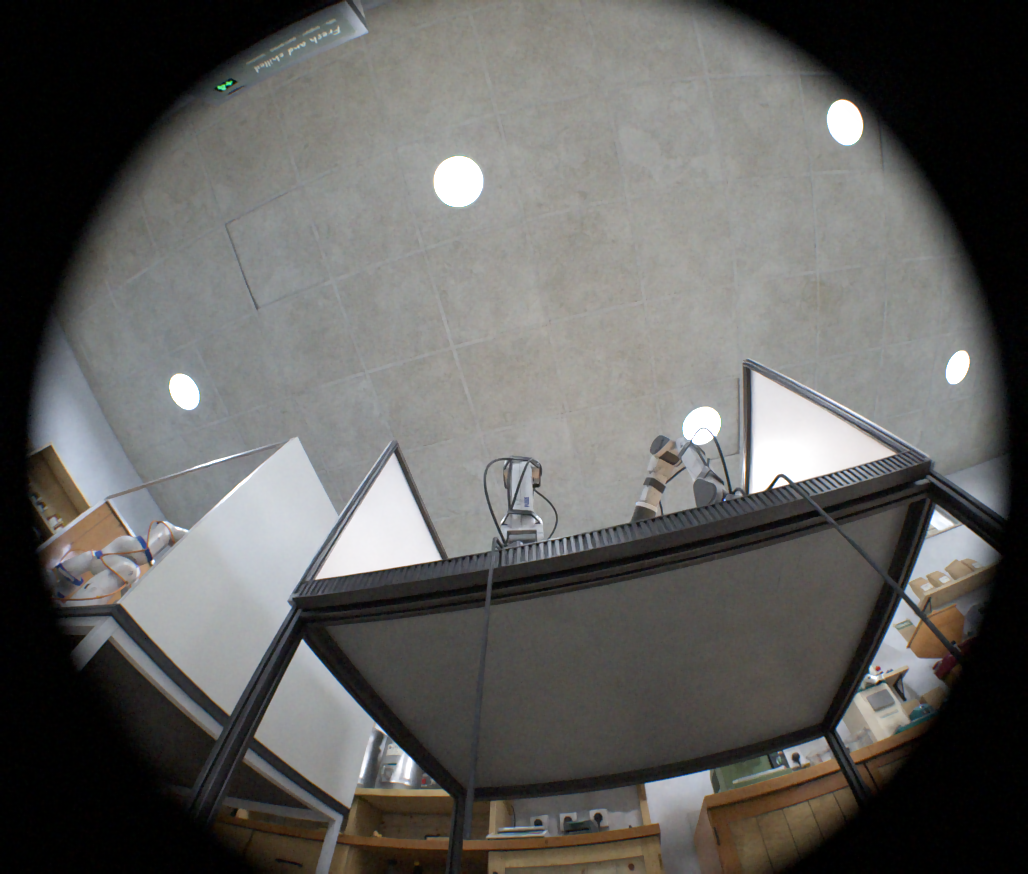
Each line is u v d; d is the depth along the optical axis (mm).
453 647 726
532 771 1004
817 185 1860
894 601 657
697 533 562
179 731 966
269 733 1036
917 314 2159
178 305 2193
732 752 971
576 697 807
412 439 2644
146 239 1981
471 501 2864
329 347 2356
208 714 869
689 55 1593
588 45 1600
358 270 2149
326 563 835
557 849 1102
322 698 1332
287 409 2544
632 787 1674
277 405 2530
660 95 1708
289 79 1635
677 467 1011
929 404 2460
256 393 2489
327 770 1217
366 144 1834
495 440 2644
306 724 1206
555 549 598
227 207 1942
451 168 1906
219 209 1943
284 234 2042
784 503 540
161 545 1205
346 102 1722
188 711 814
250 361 2386
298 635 635
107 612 693
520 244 2096
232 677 979
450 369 2426
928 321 2173
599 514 2911
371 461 2721
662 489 999
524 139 1840
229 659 990
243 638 1067
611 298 2224
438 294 2220
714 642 726
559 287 2202
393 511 1232
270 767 1001
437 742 922
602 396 2499
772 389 1085
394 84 1692
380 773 1676
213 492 2868
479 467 2737
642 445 2653
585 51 1616
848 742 1488
